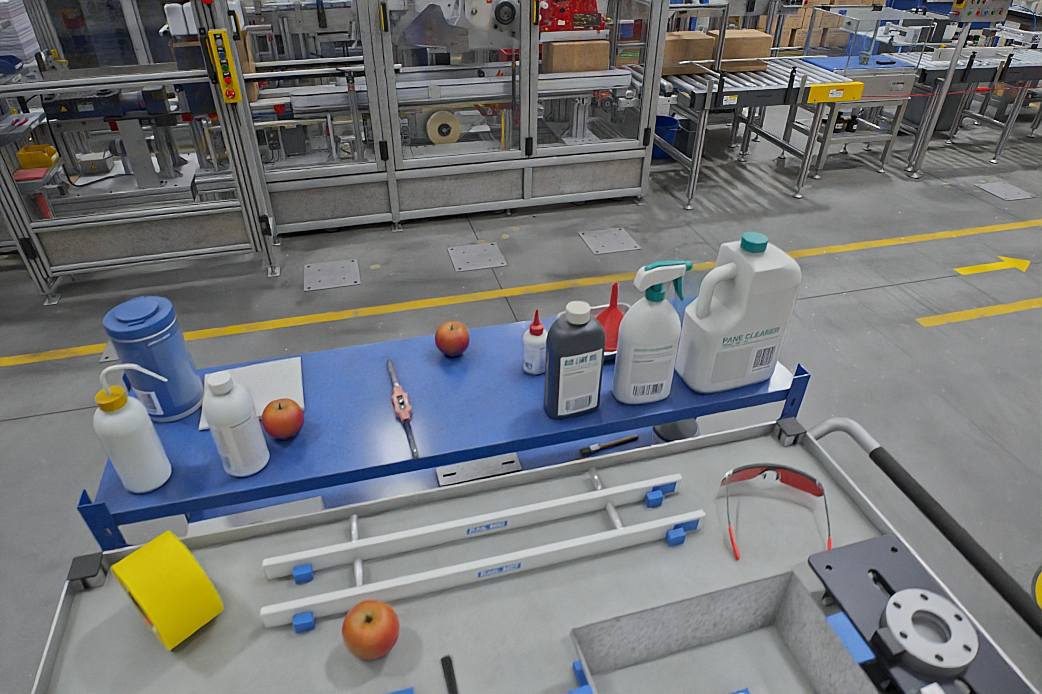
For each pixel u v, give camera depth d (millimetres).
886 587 844
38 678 743
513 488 1026
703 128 3781
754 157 4865
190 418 1150
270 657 797
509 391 1219
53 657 782
